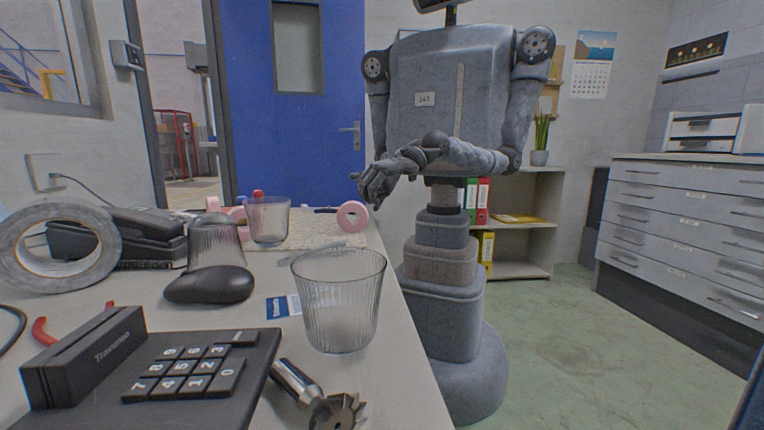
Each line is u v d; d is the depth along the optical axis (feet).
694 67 6.686
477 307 3.525
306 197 6.793
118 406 0.697
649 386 4.071
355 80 6.415
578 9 6.911
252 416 0.711
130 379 0.777
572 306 6.103
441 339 3.592
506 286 6.957
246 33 5.883
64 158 2.528
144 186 3.525
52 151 2.425
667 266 5.060
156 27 27.157
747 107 4.720
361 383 0.844
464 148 2.641
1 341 1.011
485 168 2.861
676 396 3.910
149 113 3.599
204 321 1.134
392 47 3.386
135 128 3.392
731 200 4.202
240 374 0.788
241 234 2.008
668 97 7.240
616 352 4.742
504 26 2.973
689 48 6.775
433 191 3.708
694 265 4.666
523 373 4.289
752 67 5.742
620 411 3.682
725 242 4.161
